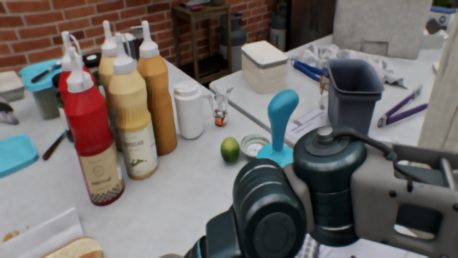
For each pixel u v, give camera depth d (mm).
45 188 715
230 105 1064
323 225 282
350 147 267
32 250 566
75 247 519
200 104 828
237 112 980
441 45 1392
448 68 521
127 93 634
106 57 724
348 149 266
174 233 596
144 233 599
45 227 580
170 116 779
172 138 803
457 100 523
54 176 749
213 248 284
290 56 1343
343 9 1327
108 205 664
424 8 1210
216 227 307
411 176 248
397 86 1092
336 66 903
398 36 1284
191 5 2518
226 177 724
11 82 1208
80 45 2254
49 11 2064
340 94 744
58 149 844
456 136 539
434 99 551
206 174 735
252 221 259
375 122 901
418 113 934
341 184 260
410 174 249
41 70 1013
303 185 273
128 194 690
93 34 2289
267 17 3436
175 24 2650
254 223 260
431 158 272
